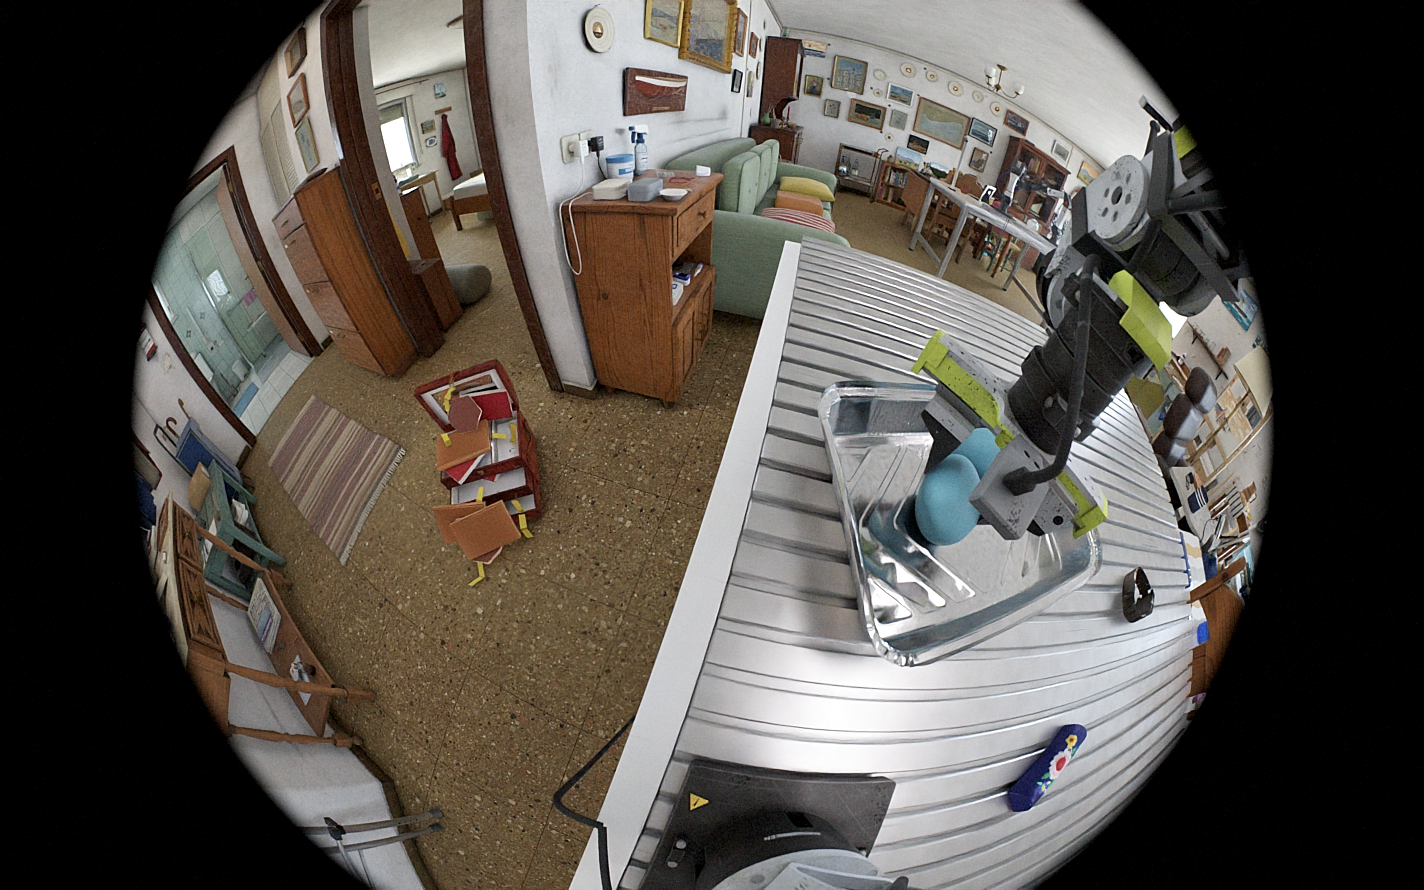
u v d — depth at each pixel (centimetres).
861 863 5.4
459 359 154.7
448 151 319.9
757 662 19.4
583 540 104.0
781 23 216.2
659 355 115.0
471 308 184.5
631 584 96.6
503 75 44.1
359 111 48.6
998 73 127.4
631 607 92.2
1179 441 48.7
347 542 88.2
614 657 82.6
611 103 77.1
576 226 82.9
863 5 114.1
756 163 135.4
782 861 6.3
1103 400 9.7
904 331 42.4
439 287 154.0
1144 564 18.1
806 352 37.9
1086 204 7.9
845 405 28.7
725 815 11.5
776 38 190.4
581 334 116.9
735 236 125.2
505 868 27.9
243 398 133.8
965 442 25.9
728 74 154.2
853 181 363.8
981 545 23.9
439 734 56.2
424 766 46.4
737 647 20.1
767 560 24.0
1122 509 25.2
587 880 7.5
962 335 43.9
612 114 80.7
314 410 129.2
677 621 21.4
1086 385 10.2
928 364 20.3
